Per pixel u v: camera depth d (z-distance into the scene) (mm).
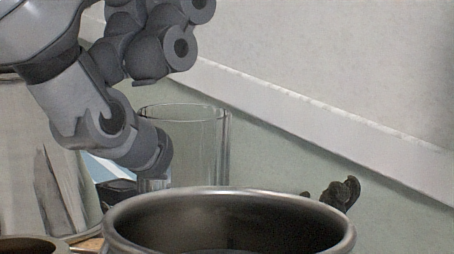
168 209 470
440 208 689
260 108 918
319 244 468
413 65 713
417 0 706
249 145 958
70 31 437
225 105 1005
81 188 790
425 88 701
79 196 784
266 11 918
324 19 824
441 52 683
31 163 757
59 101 452
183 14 482
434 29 689
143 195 458
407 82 720
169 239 482
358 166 783
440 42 684
